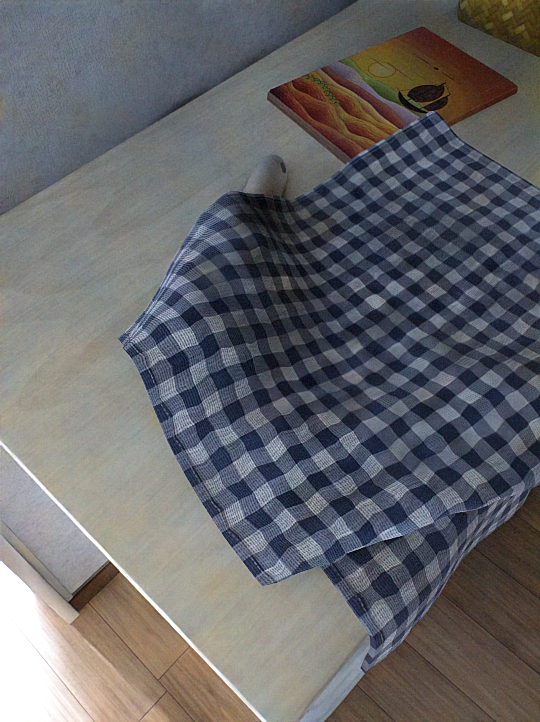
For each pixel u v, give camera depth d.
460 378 0.414
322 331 0.440
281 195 0.520
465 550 0.410
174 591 0.355
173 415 0.367
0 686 1.036
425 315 0.458
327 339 0.439
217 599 0.352
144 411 0.419
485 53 0.655
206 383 0.372
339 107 0.587
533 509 1.201
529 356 0.428
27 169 0.533
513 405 0.400
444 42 0.648
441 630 1.082
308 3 0.677
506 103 0.607
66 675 1.045
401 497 0.363
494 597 1.112
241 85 0.625
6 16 0.450
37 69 0.490
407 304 0.464
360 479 0.373
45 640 1.075
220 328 0.379
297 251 0.483
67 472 0.395
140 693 1.029
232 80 0.630
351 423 0.392
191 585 0.357
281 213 0.498
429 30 0.660
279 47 0.682
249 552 0.351
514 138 0.578
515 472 0.380
